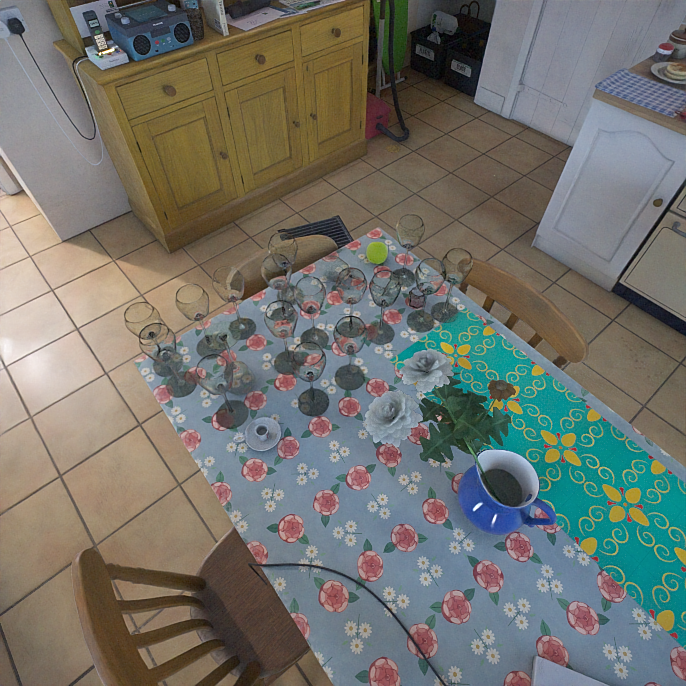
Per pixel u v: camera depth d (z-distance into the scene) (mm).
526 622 878
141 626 1521
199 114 2209
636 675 828
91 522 1718
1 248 2617
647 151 1866
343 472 1054
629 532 974
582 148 2060
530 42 3032
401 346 1266
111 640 796
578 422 1127
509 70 3261
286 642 1100
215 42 2032
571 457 1073
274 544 962
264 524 986
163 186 2317
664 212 1982
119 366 2137
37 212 2810
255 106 2393
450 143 3257
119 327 2272
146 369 1224
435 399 1166
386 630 870
